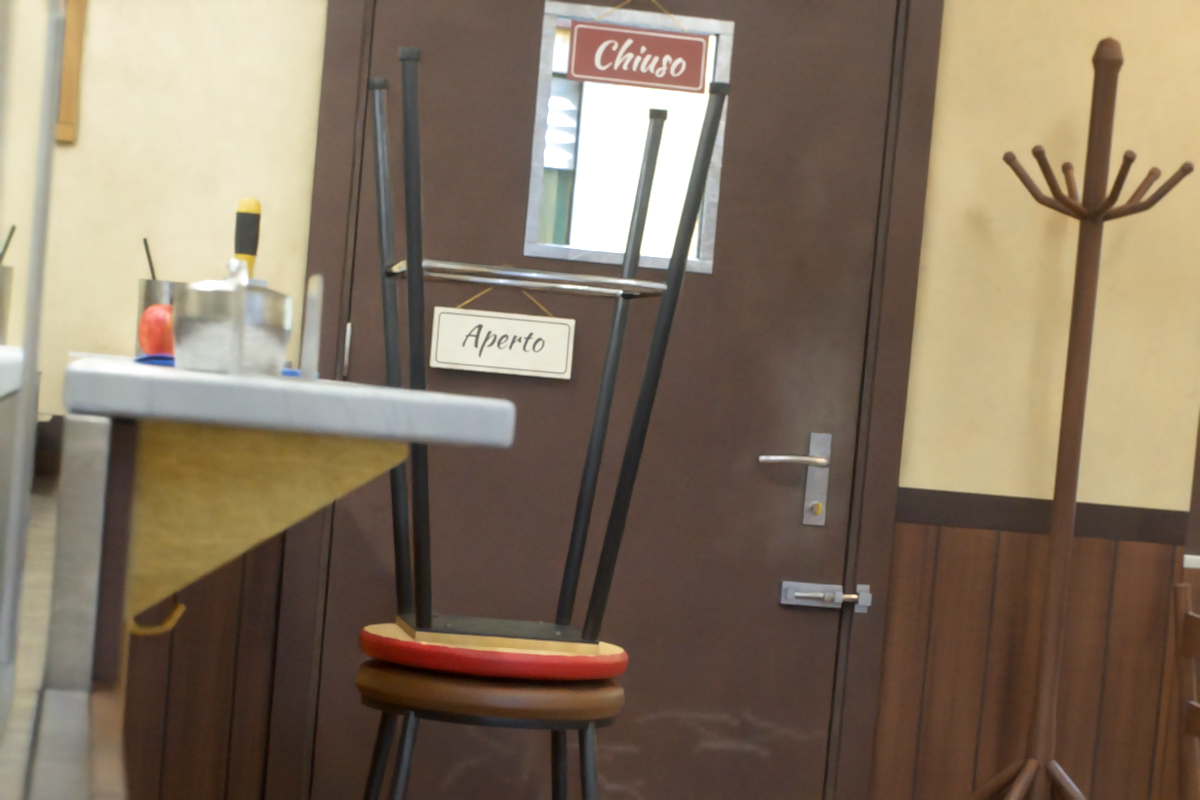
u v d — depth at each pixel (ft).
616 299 12.508
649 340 16.028
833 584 16.328
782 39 16.033
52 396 15.457
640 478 16.079
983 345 16.382
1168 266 16.547
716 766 16.287
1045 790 15.751
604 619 16.102
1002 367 16.413
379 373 15.768
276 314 7.145
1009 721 16.587
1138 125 16.448
